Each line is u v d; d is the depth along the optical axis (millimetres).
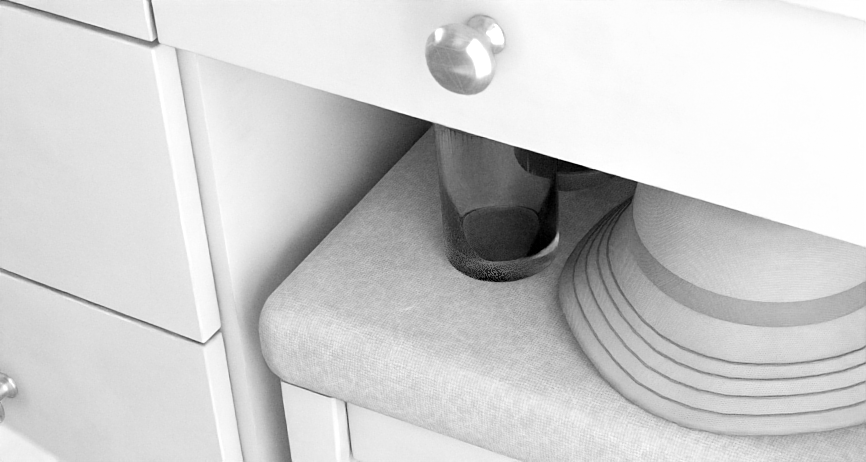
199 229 1072
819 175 808
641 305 993
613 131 855
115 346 1158
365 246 1104
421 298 1063
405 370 1032
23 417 1261
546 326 1037
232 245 1086
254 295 1121
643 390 982
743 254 944
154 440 1193
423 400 1034
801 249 938
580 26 832
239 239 1091
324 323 1056
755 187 830
